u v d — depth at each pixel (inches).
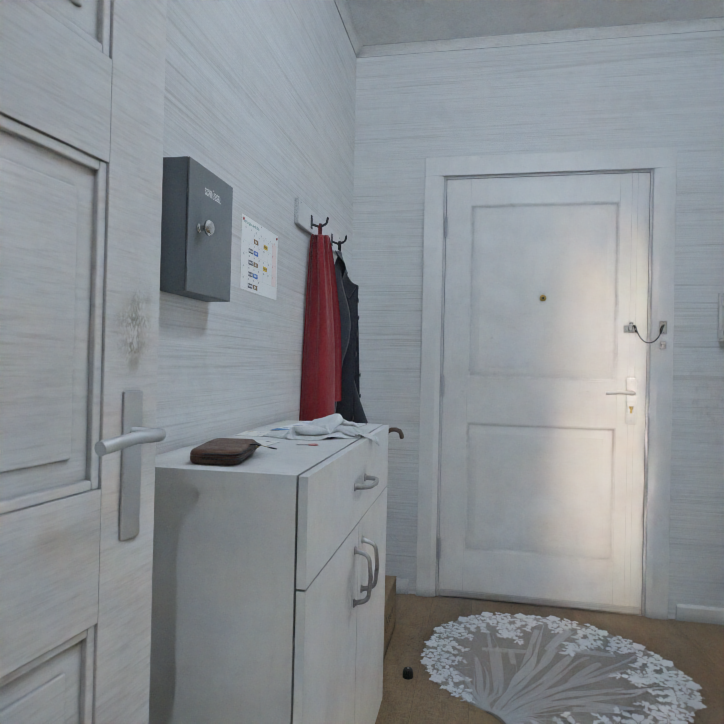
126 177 32.77
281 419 79.84
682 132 109.62
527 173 114.61
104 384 31.47
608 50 112.22
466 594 115.97
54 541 28.45
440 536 117.20
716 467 107.94
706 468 108.25
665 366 109.01
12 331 26.33
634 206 111.05
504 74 115.80
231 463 43.65
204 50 55.69
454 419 116.92
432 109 118.39
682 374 109.18
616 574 110.97
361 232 120.85
